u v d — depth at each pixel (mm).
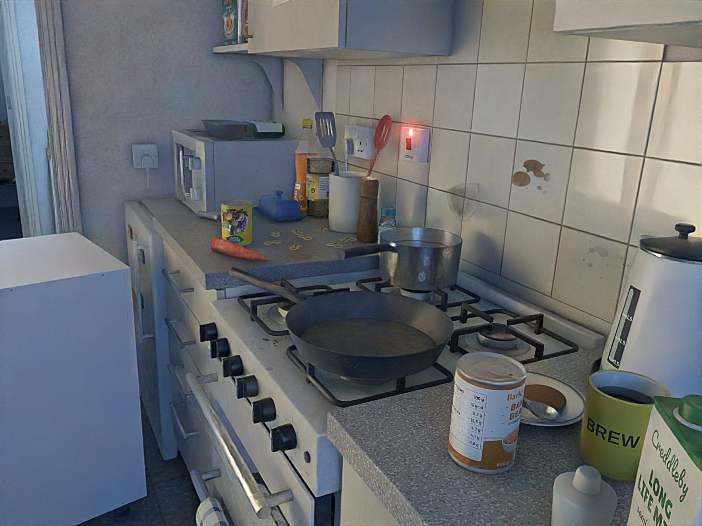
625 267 1027
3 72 3586
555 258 1166
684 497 368
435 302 1286
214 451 1322
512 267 1276
